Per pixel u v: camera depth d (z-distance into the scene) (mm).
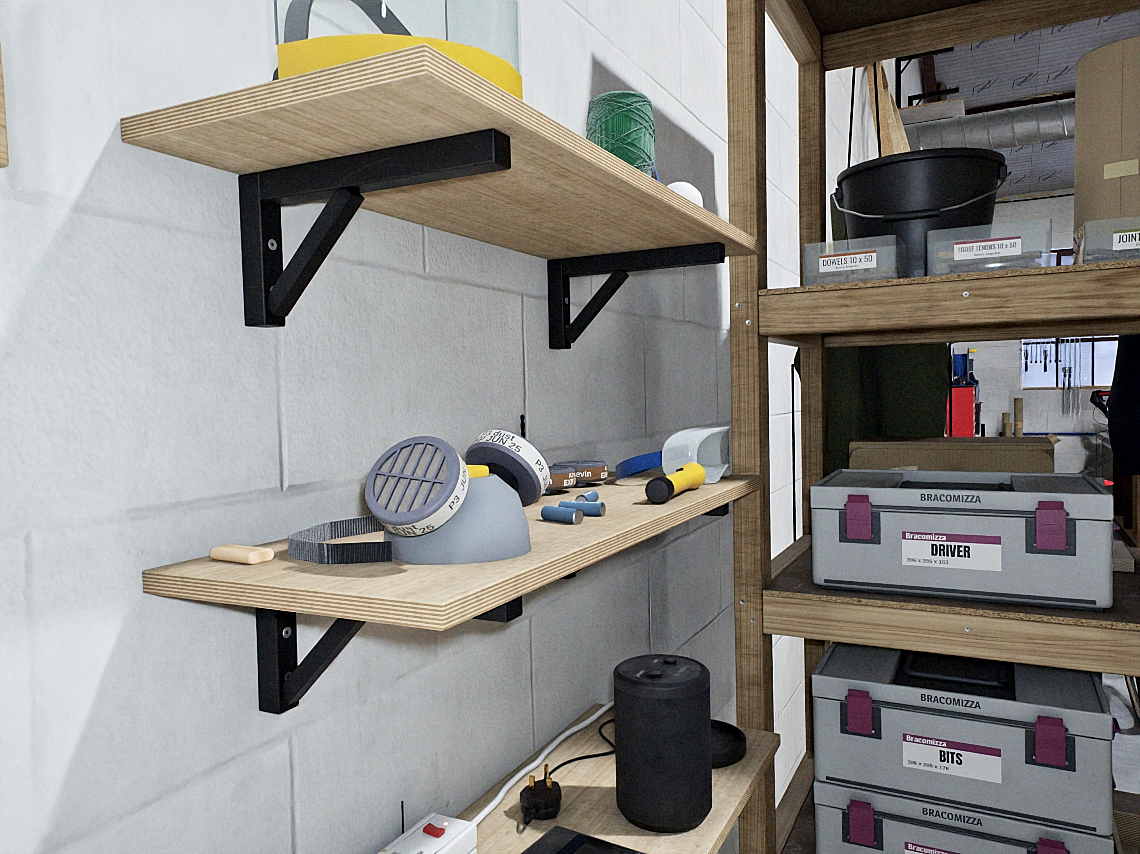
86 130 611
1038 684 1286
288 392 781
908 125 4822
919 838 1272
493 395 1098
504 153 625
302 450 796
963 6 1653
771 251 2452
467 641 1043
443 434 998
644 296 1569
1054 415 8700
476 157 619
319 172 688
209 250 704
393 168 654
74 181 603
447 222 946
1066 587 1171
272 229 732
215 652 709
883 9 1661
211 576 617
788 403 2652
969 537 1220
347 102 555
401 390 928
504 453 713
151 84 657
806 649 1824
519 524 668
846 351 1829
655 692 957
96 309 616
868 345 1761
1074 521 1162
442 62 522
